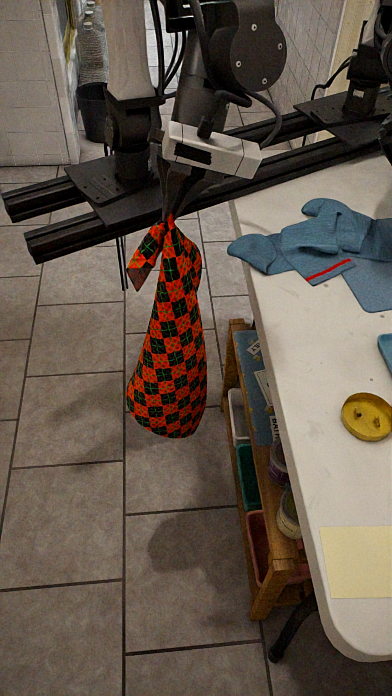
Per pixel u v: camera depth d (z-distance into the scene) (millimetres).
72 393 1543
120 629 1136
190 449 1428
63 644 1114
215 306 1793
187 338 722
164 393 779
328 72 1951
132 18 676
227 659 1103
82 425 1472
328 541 543
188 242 687
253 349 1151
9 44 1962
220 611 1163
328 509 567
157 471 1383
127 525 1286
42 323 1725
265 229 892
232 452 1331
